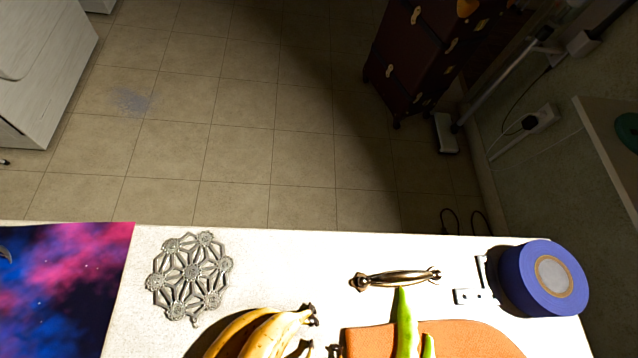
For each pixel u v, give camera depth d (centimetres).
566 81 112.8
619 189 72.0
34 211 116.3
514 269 36.4
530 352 35.3
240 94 157.5
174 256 33.6
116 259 32.5
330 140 153.5
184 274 33.1
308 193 138.2
